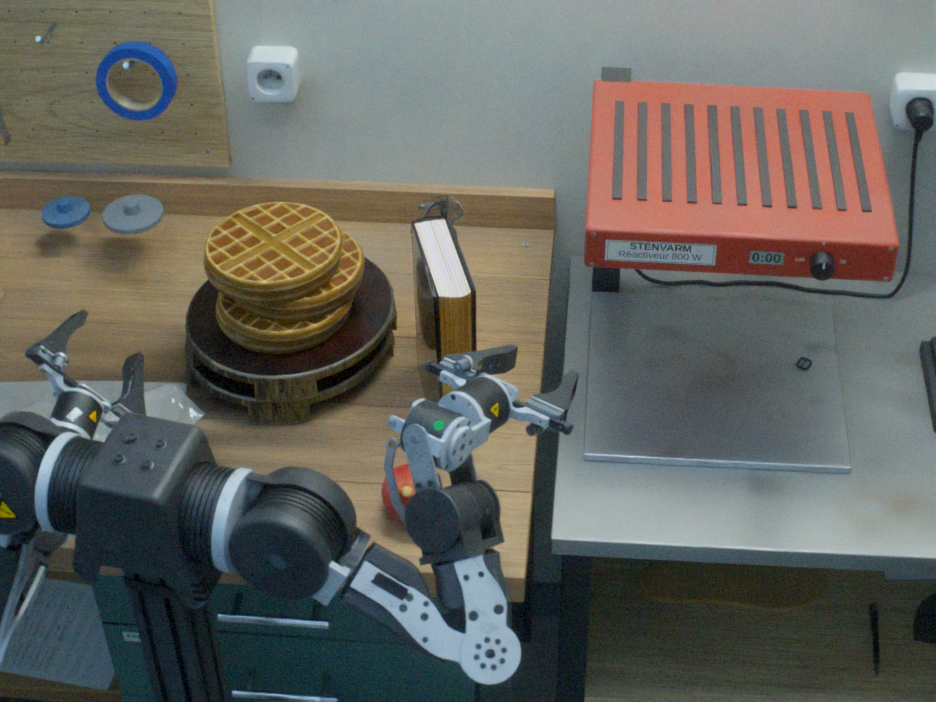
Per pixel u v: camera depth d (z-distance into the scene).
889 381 2.200
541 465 2.726
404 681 2.096
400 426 1.568
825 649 2.330
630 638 2.354
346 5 2.181
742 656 2.324
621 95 2.093
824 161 1.973
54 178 2.392
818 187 1.925
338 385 2.058
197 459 1.561
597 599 2.412
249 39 2.230
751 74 2.194
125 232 2.252
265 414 2.052
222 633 2.066
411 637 1.530
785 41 2.154
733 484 2.055
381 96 2.273
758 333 2.263
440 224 1.987
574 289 2.362
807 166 1.960
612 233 1.873
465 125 2.293
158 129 2.322
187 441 1.555
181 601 1.634
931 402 2.143
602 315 2.297
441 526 1.531
